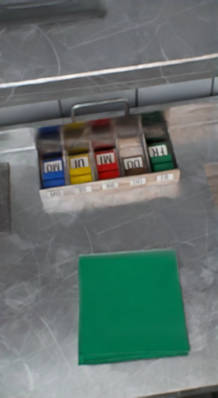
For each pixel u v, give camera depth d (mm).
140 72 655
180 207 1052
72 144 1096
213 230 1022
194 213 1044
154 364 895
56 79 646
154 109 1108
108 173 1068
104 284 964
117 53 662
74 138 1083
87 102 1011
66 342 921
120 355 897
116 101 1014
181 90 1125
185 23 684
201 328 924
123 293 954
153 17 693
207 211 1045
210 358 897
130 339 907
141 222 1038
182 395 897
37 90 654
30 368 901
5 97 656
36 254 1012
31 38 683
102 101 1012
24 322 944
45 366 902
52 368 899
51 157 1119
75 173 1068
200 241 1011
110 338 910
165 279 962
